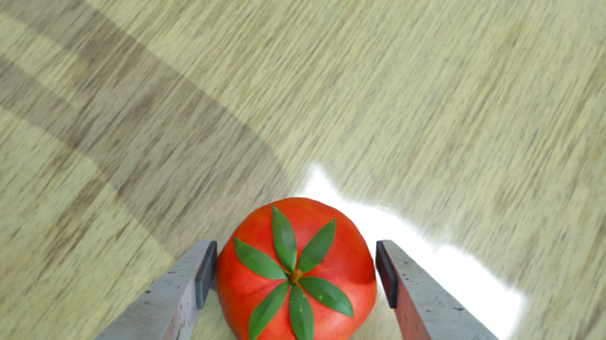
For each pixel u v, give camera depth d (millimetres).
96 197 218
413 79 236
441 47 241
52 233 213
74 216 215
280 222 169
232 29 244
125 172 221
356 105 231
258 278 166
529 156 224
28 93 233
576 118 229
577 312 203
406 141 226
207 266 166
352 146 225
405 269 158
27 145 225
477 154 224
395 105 231
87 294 205
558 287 206
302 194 218
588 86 235
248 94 233
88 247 211
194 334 200
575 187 219
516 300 204
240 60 239
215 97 233
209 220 215
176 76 236
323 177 221
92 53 240
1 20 246
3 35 243
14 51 240
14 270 208
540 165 222
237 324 168
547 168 222
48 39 243
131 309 131
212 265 176
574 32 244
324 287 162
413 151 224
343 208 216
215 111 231
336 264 167
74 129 228
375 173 221
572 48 241
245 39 242
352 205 217
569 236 212
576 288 206
